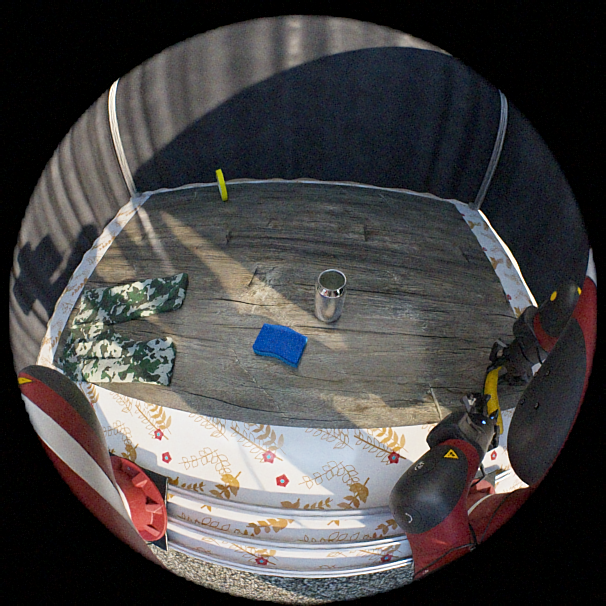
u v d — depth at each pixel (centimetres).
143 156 83.0
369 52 46.3
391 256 69.7
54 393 7.1
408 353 51.6
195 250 70.8
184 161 90.2
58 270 57.9
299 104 70.6
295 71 57.7
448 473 18.9
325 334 54.4
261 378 48.4
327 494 35.2
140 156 82.6
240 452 39.6
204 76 55.5
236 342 53.0
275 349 49.2
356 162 90.3
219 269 65.8
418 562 13.8
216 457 38.6
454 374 48.1
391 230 77.4
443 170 85.2
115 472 27.6
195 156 88.2
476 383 46.4
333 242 72.5
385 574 61.8
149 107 61.4
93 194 70.2
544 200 47.7
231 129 79.7
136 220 84.5
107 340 49.1
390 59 46.8
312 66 55.8
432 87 53.7
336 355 51.5
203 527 28.4
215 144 83.6
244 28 34.0
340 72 56.6
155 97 57.8
